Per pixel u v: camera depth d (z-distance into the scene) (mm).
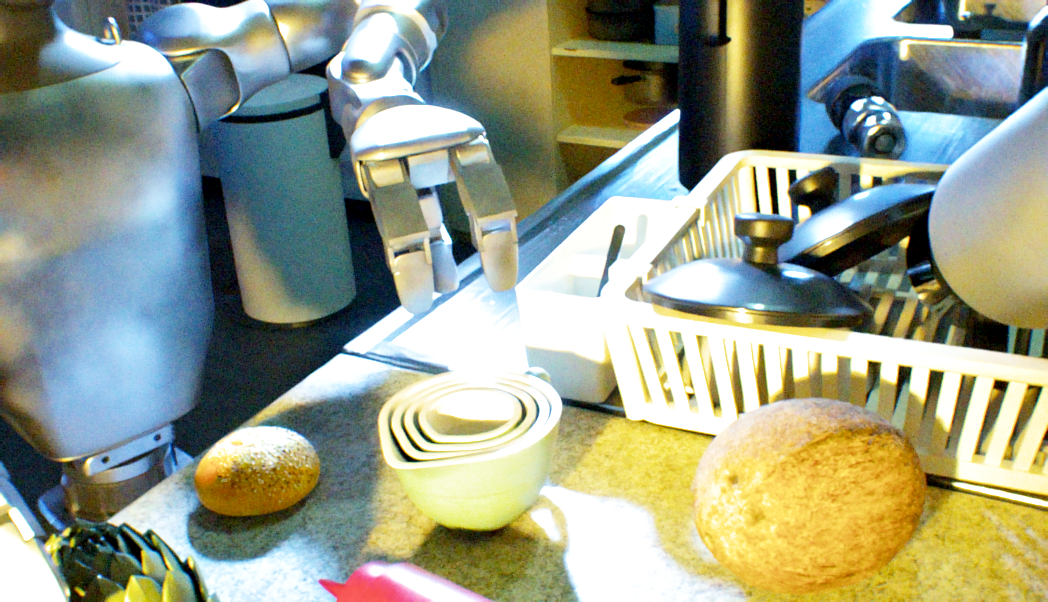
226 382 2778
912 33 1746
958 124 1334
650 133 1358
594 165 3421
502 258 741
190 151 887
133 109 843
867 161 943
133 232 850
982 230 655
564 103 3189
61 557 489
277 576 653
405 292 729
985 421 762
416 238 712
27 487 2414
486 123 3254
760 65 1065
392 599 547
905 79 1757
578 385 800
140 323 884
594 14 3102
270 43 924
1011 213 625
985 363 635
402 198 718
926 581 615
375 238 3564
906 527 588
